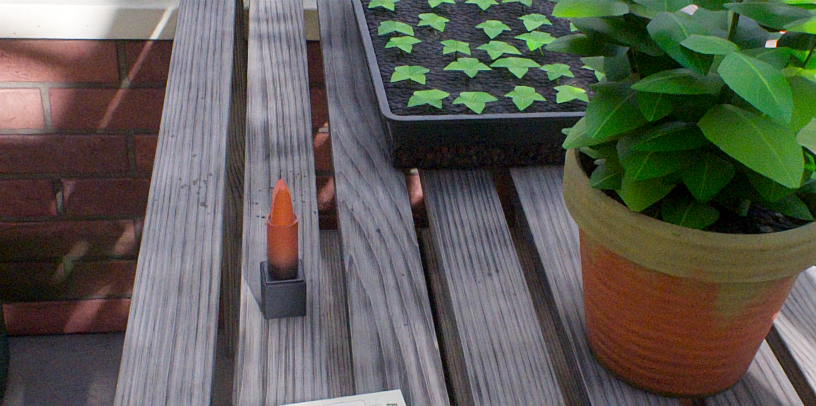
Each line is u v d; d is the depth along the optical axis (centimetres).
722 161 56.4
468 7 102.2
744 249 56.6
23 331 187.1
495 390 65.1
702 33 52.4
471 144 84.4
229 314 181.4
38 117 167.4
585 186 60.2
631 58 60.2
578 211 61.2
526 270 169.6
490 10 101.9
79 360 183.9
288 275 68.5
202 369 65.4
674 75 51.8
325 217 182.2
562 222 80.4
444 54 93.5
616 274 61.6
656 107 53.9
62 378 180.1
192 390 63.9
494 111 85.4
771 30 61.7
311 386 64.6
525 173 86.0
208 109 92.0
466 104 83.3
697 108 56.8
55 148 170.3
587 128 55.2
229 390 179.4
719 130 51.5
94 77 165.1
